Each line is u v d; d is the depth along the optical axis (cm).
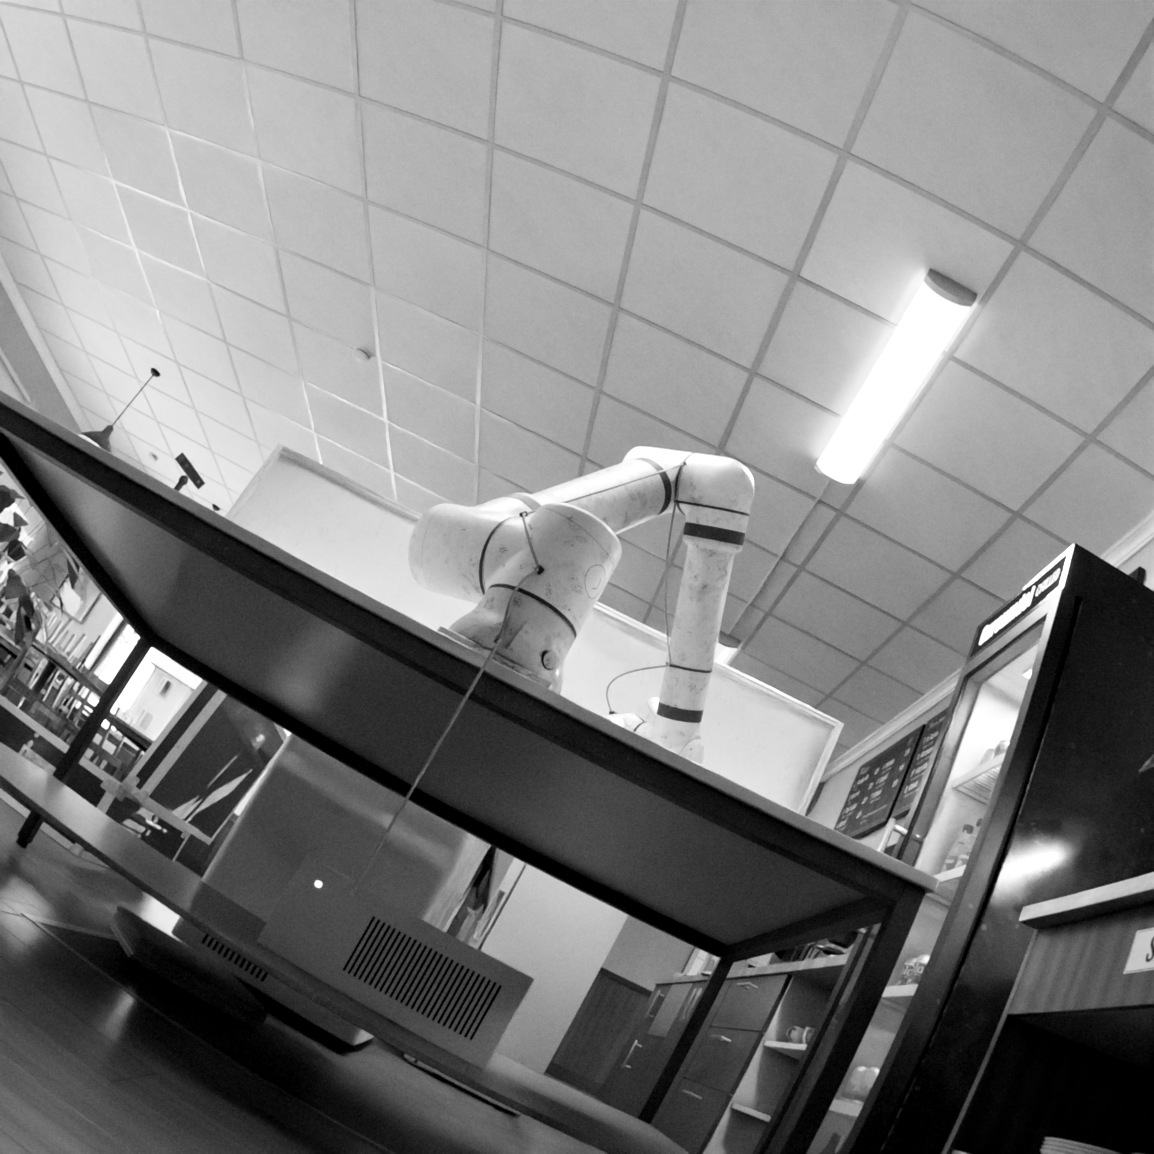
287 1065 183.9
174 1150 89.3
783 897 176.6
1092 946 136.9
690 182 316.0
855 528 438.4
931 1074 182.1
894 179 274.1
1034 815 207.2
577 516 157.9
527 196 358.0
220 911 174.3
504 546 159.1
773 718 281.3
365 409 567.0
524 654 146.4
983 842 203.7
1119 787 211.8
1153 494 322.4
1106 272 259.5
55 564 320.7
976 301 297.9
